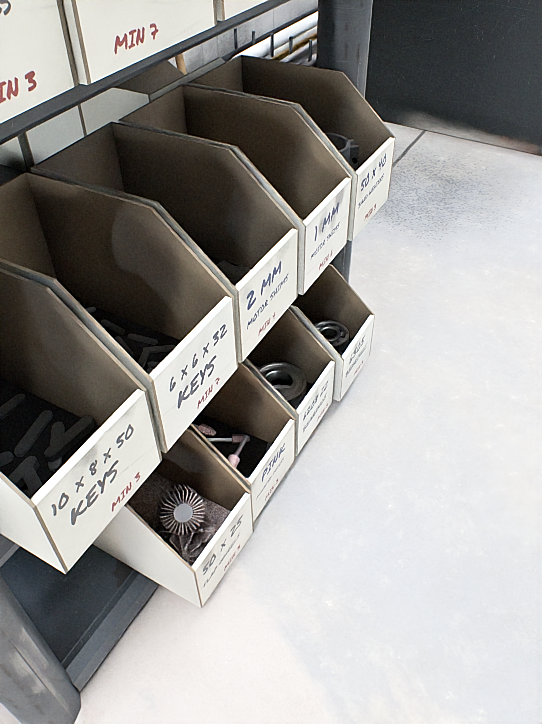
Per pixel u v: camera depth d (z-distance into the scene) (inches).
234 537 28.37
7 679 20.99
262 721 26.05
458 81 63.61
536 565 31.07
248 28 89.25
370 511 33.55
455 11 59.60
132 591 28.53
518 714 26.03
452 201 57.33
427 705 26.40
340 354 37.72
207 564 26.47
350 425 37.96
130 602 28.29
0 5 9.98
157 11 12.98
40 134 32.65
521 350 42.62
